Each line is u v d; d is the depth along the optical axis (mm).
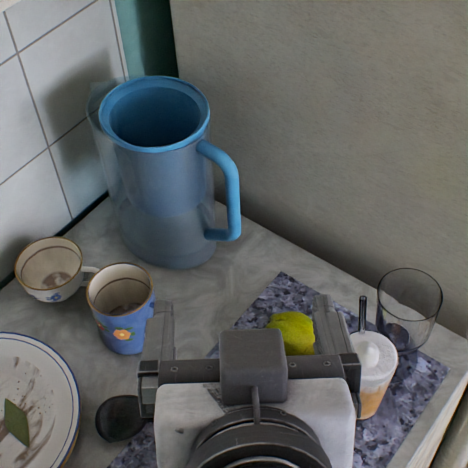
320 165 934
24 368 895
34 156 939
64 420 844
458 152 776
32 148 929
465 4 655
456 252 882
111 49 962
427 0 677
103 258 1028
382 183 883
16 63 841
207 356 923
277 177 1010
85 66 937
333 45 786
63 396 863
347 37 766
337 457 353
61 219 1047
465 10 659
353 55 777
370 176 888
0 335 916
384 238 952
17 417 864
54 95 916
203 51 929
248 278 999
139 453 846
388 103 792
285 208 1048
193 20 902
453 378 896
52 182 992
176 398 353
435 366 905
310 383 362
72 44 900
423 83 744
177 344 937
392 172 859
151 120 935
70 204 1048
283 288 986
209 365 377
